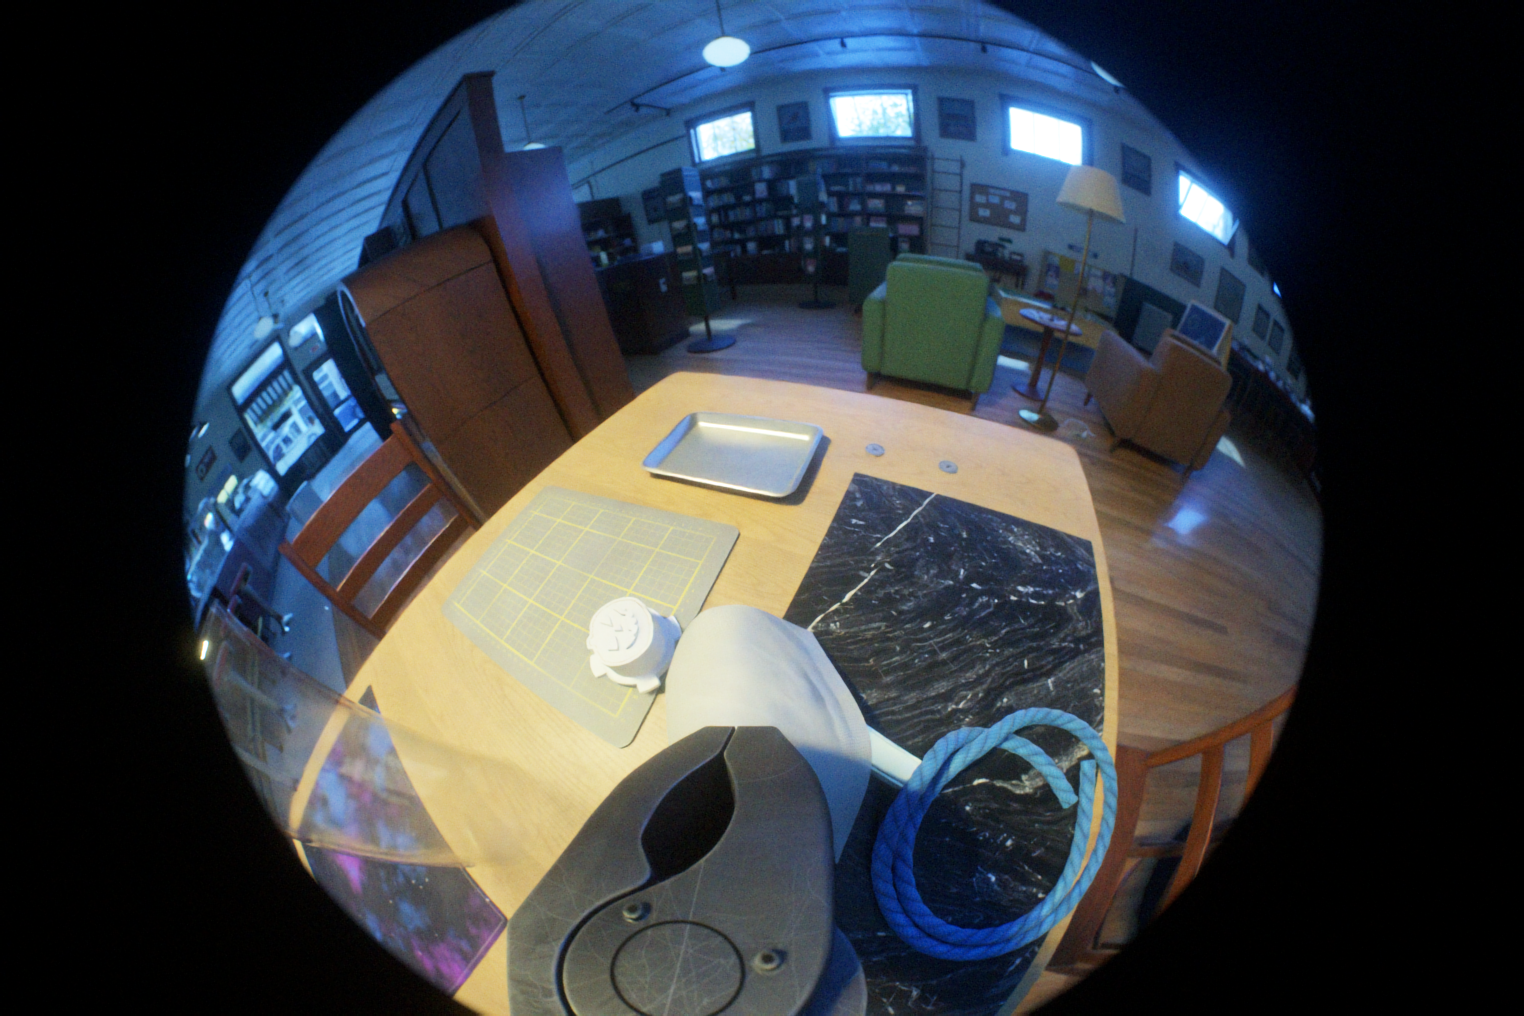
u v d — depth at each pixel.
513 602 0.294
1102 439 1.492
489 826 0.150
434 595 0.312
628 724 0.211
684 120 3.410
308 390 3.313
